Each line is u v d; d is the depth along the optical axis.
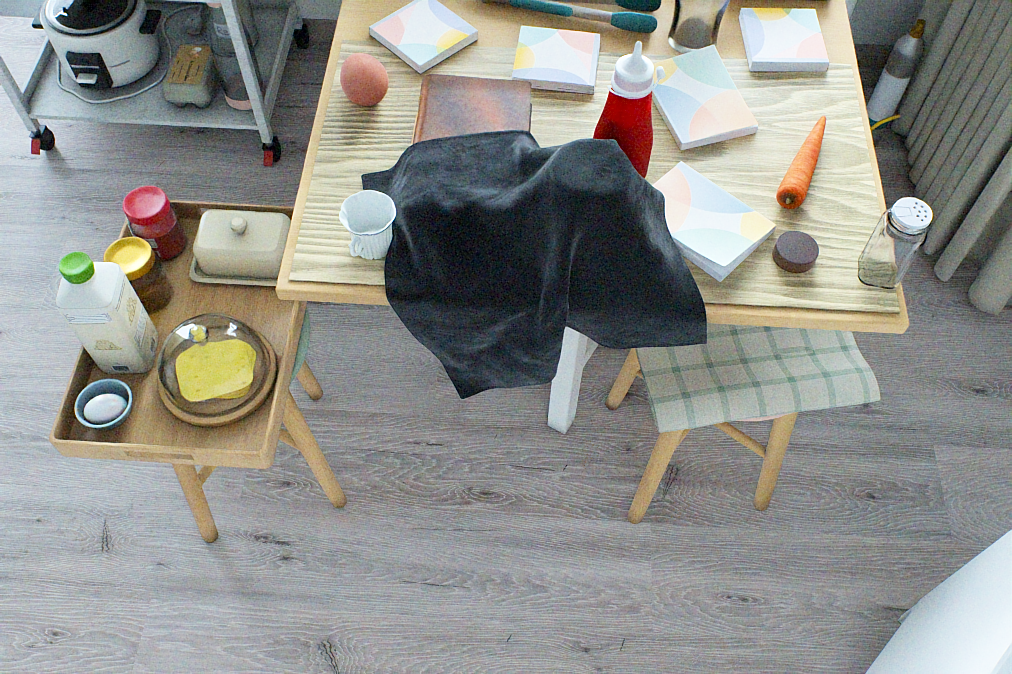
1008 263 1.759
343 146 1.149
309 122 2.205
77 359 1.282
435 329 1.069
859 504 1.702
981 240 1.889
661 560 1.645
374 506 1.696
